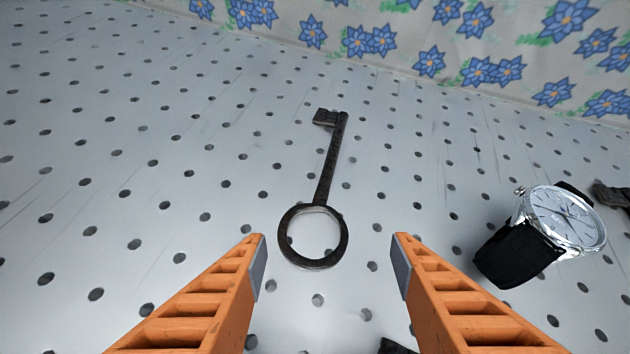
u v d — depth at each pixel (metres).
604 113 0.242
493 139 0.218
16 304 0.108
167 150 0.166
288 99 0.215
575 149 0.225
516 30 0.209
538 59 0.221
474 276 0.142
